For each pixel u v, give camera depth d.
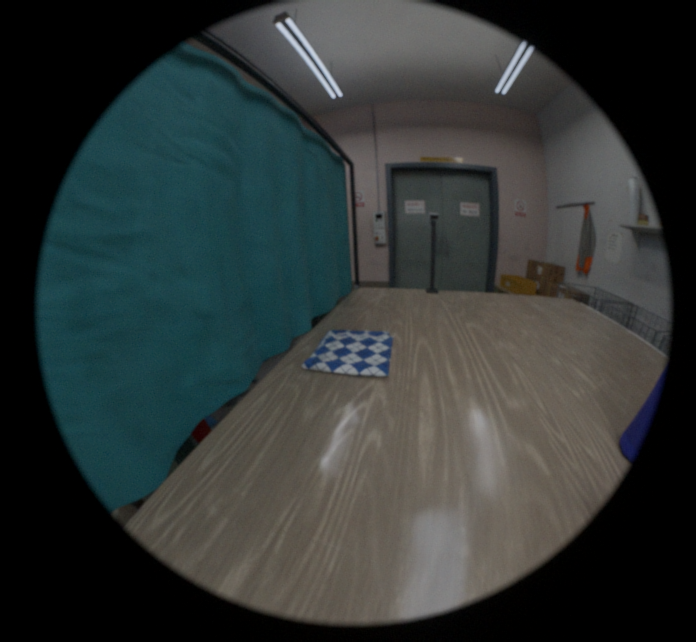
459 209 2.488
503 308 0.674
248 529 0.113
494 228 2.282
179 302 0.224
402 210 2.729
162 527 0.075
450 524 0.117
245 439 0.234
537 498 0.105
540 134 1.481
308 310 0.584
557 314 0.571
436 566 0.077
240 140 0.274
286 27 0.473
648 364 0.166
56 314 0.054
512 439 0.196
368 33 0.750
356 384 0.360
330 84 1.273
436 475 0.178
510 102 1.353
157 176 0.152
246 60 0.154
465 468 0.178
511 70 0.639
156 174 0.149
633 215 0.509
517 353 0.389
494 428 0.223
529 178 1.849
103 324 0.113
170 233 0.196
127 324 0.146
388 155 2.345
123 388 0.128
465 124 1.846
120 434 0.102
